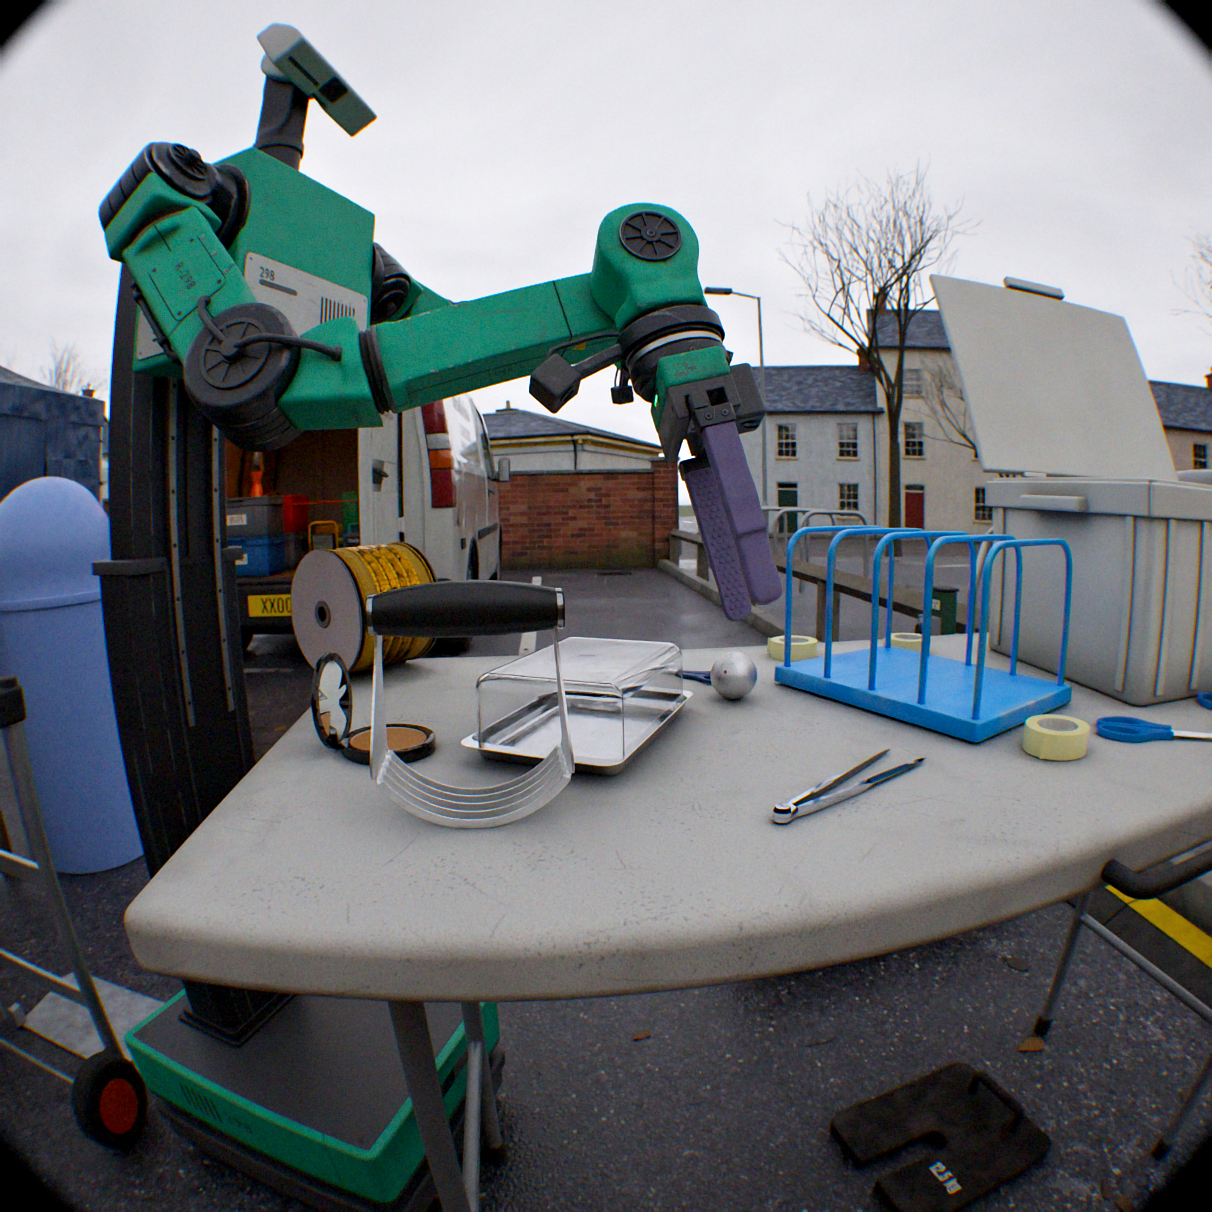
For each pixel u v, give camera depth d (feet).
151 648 2.293
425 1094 1.378
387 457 11.079
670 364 1.331
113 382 2.202
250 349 1.435
